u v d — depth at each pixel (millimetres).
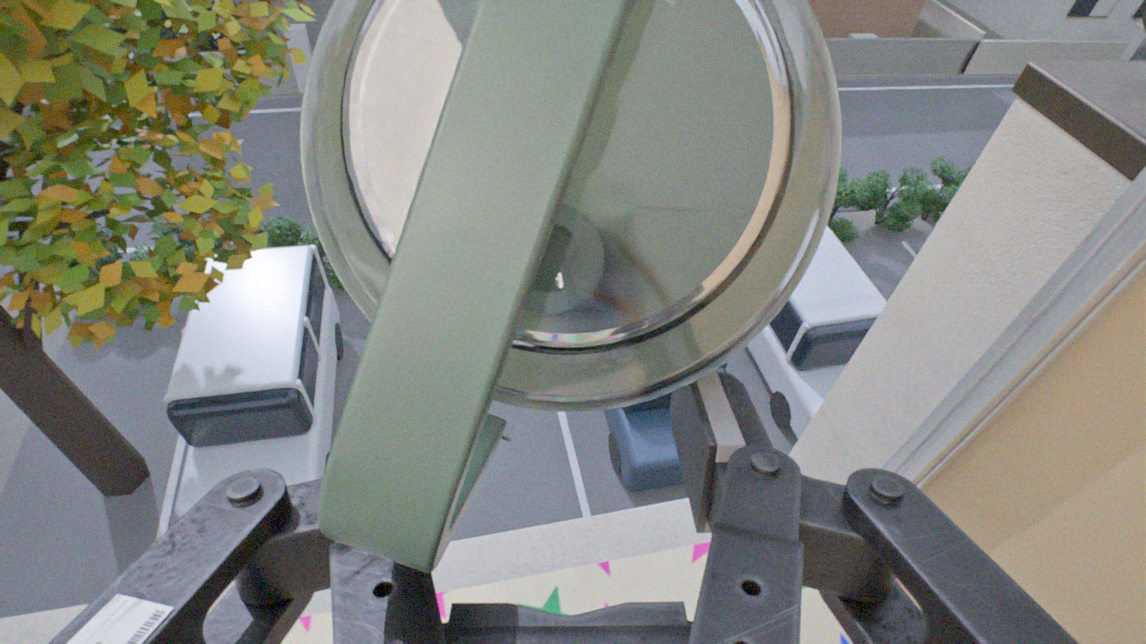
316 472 7064
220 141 5159
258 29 4927
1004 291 601
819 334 8058
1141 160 469
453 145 52
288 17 14252
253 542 89
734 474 100
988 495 511
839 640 593
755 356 9467
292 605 100
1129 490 396
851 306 8349
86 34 2653
